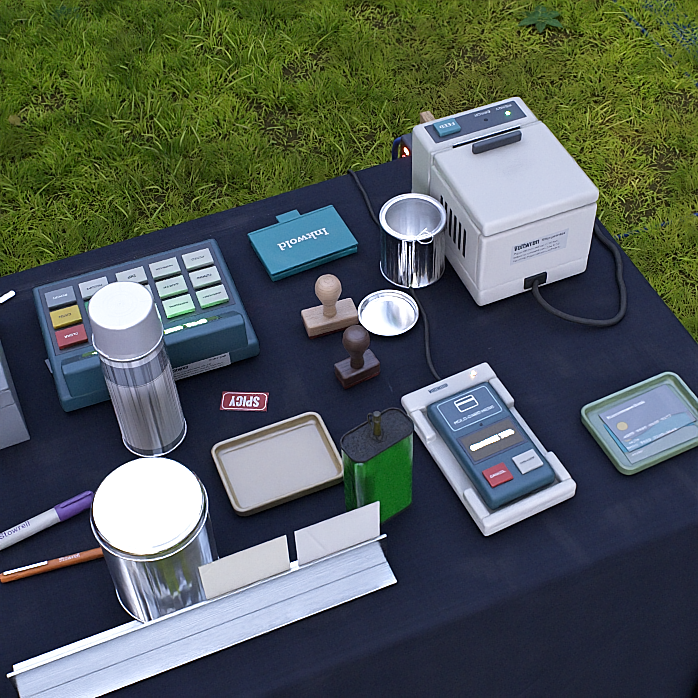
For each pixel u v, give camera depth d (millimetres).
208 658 1054
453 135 1315
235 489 1165
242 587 1043
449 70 2814
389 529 1135
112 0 2983
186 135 2645
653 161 2578
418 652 1088
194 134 2690
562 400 1230
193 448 1206
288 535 1135
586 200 1246
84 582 1108
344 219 1419
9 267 2430
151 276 1323
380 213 1306
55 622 1082
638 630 1237
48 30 2952
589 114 2677
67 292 1305
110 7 2998
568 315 1284
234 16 2946
